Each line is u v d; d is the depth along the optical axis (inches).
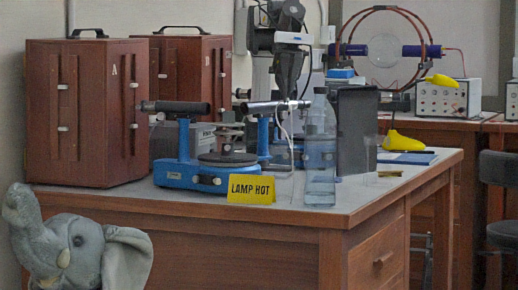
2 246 119.20
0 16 117.38
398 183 121.74
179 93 135.04
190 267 112.69
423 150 145.21
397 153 143.28
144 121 123.10
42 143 118.53
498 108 208.04
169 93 135.07
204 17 165.22
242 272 110.57
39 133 118.58
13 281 121.36
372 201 110.61
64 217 54.58
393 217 123.23
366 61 218.04
